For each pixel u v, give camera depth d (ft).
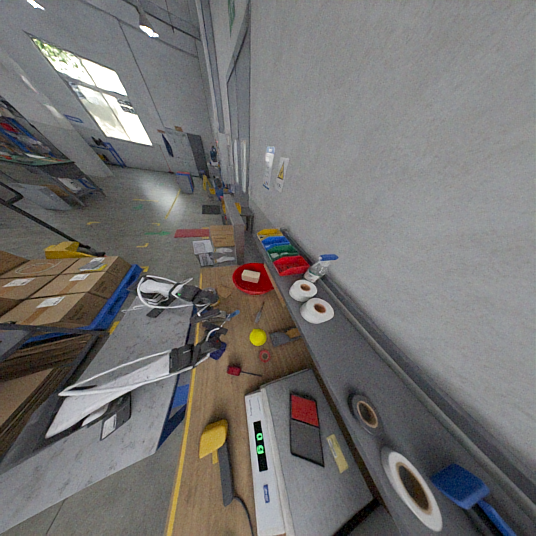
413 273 1.172
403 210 1.172
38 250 7.103
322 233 2.084
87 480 1.673
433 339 1.160
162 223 10.573
